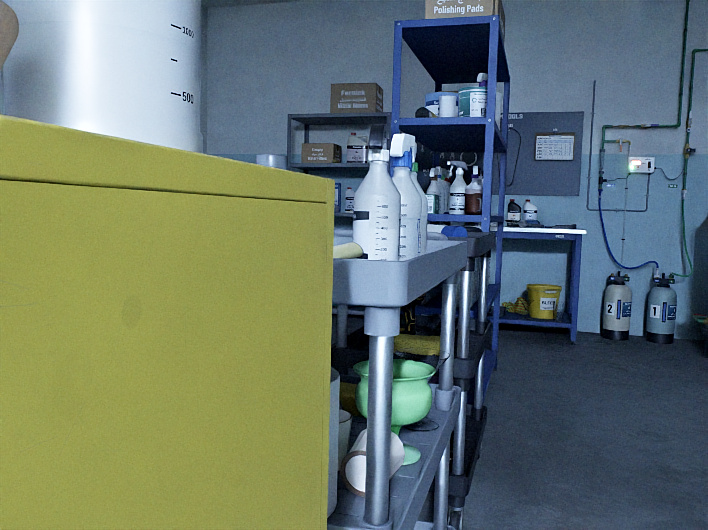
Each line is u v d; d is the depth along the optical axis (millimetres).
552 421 2956
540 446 2627
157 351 301
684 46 4924
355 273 764
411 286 789
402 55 5588
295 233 467
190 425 334
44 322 230
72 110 376
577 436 2760
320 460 550
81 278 248
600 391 3498
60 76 374
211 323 351
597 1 5126
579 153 5234
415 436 1253
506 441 2675
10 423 217
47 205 229
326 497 573
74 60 374
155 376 300
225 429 373
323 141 5847
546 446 2629
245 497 405
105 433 267
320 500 556
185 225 320
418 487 920
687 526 1969
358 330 2159
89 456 258
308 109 5862
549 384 3617
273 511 452
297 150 5923
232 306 374
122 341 275
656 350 4657
